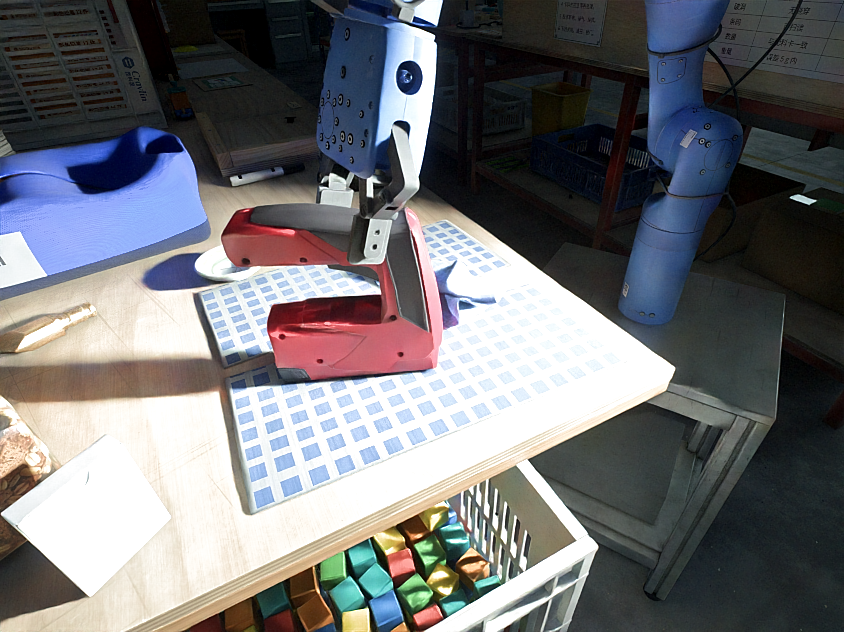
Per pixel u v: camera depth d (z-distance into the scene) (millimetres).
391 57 311
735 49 1236
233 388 477
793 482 1208
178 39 2408
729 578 1032
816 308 1459
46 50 1068
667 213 686
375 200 354
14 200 590
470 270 639
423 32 323
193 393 476
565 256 993
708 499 784
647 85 1522
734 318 812
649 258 743
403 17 303
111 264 662
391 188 339
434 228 739
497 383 470
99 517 315
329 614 530
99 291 631
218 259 666
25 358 527
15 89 1078
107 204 616
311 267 658
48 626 312
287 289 616
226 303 595
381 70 313
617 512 1000
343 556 581
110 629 310
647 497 939
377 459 405
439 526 609
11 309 604
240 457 410
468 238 709
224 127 1177
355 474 396
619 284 905
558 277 930
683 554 876
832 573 1033
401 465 402
